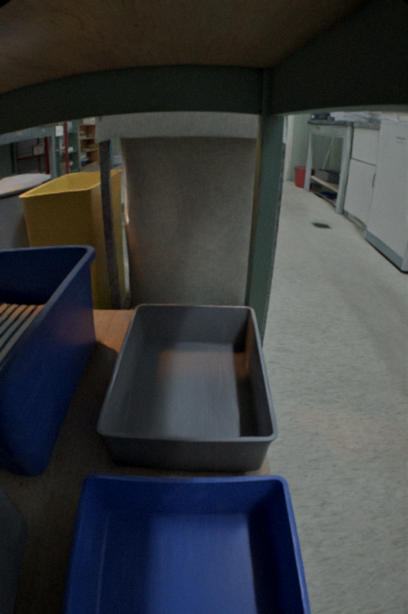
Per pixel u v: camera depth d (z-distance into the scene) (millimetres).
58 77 505
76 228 866
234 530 402
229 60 476
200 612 293
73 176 1133
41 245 889
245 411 602
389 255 1846
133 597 305
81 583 268
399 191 1635
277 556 344
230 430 563
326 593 439
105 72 520
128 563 349
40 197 804
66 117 570
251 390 643
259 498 404
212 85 551
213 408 607
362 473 681
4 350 544
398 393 908
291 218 2505
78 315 624
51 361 499
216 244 933
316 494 645
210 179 832
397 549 494
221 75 538
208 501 402
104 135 712
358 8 166
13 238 958
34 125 570
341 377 978
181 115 692
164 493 388
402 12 115
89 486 365
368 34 169
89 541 326
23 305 694
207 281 989
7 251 669
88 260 617
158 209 869
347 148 2429
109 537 380
